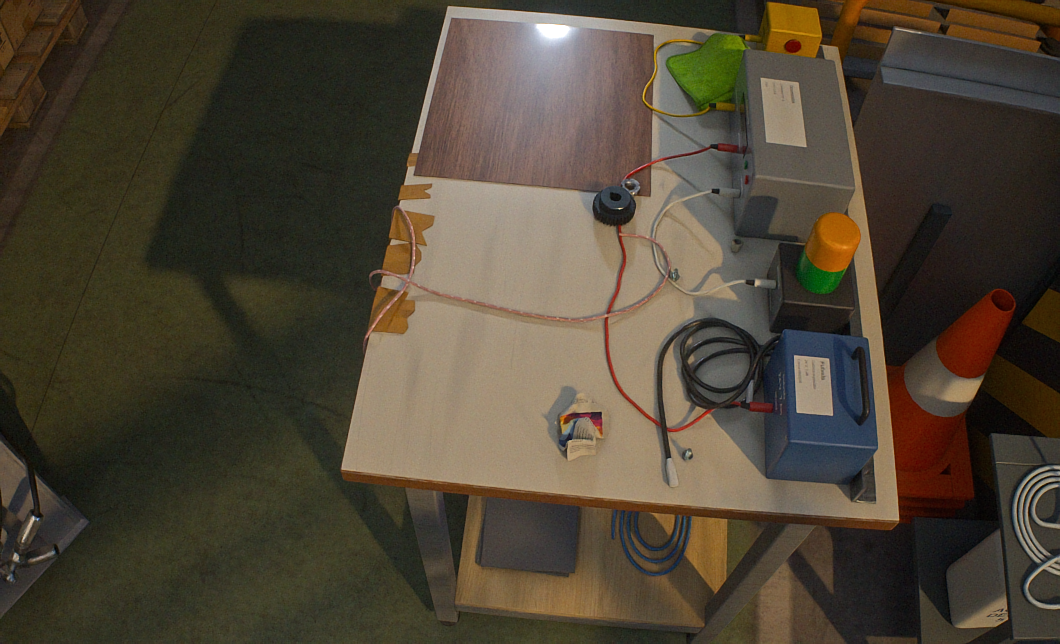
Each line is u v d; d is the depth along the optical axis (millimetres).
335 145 2453
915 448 1726
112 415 2013
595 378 1083
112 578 1810
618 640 1773
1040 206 1628
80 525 1857
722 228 1205
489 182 1239
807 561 1861
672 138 1289
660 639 1774
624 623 1639
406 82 2585
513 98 1323
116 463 1950
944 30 2607
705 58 1342
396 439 1038
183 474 1942
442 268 1163
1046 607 1240
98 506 1894
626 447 1037
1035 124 1454
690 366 1094
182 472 1945
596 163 1259
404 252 1175
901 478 1782
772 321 1106
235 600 1798
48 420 2000
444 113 1305
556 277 1158
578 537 1703
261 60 2637
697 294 1140
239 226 2303
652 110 1316
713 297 1146
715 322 1116
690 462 1028
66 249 2262
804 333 1002
